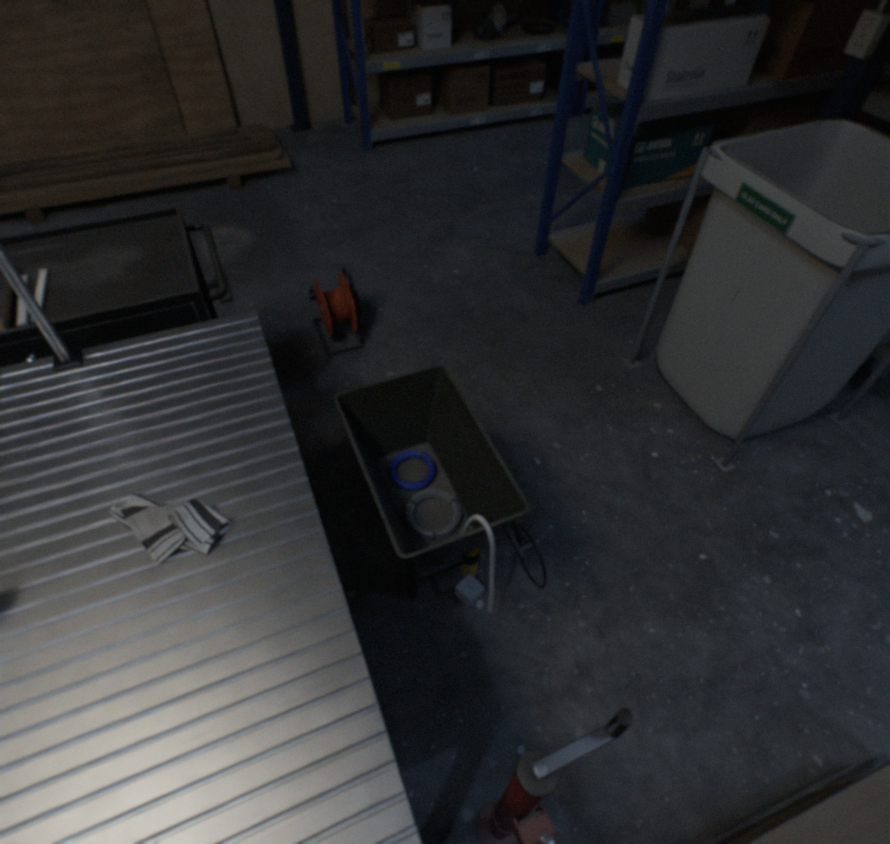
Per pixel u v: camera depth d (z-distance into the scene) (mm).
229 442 1240
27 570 1035
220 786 824
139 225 1792
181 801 812
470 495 1684
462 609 1844
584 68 2474
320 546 1081
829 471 2245
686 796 1520
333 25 3926
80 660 935
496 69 4102
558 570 1942
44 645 955
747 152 1960
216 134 3696
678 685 1704
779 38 2389
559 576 1928
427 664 1728
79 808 804
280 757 850
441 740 1594
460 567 1941
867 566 1977
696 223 2932
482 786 1524
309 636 969
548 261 3157
